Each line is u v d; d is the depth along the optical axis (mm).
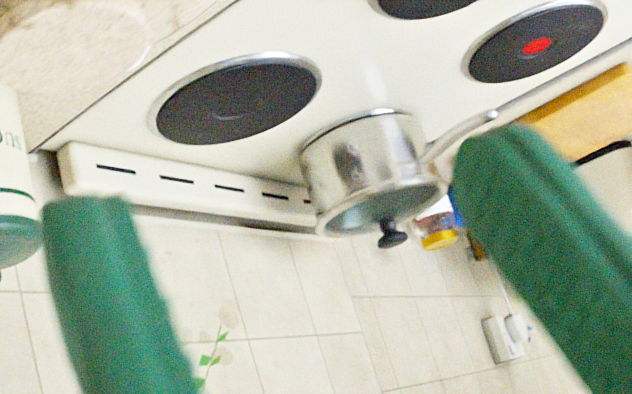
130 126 880
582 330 107
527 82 1104
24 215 630
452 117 1146
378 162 1012
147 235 954
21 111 762
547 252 112
